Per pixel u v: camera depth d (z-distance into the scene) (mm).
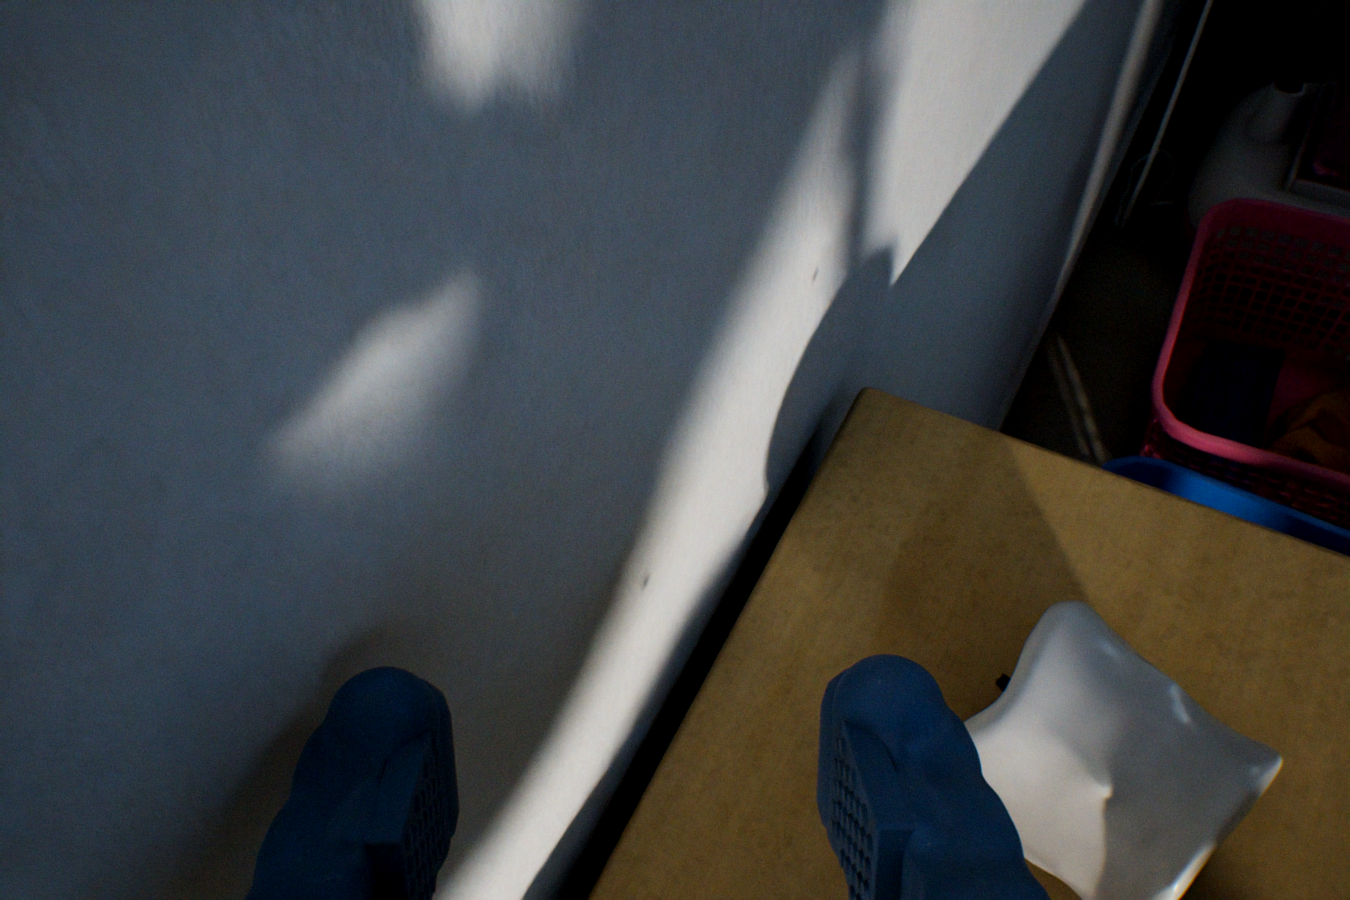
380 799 166
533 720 307
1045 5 619
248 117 139
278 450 167
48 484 132
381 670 185
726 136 278
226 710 179
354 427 183
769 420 415
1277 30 1818
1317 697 383
